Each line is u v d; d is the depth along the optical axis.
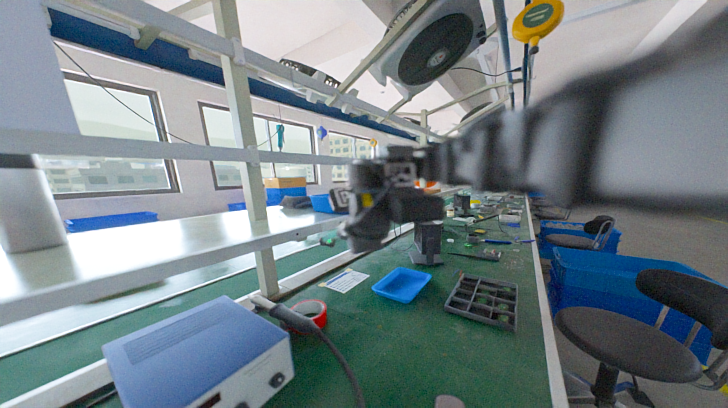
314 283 0.786
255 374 0.344
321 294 0.712
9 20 0.305
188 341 0.379
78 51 2.295
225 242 0.423
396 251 1.097
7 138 0.309
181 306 0.661
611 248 2.106
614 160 0.063
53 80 0.337
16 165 0.373
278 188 3.754
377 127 2.319
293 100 1.466
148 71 2.726
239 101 0.563
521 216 1.887
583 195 0.071
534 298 0.665
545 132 0.087
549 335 0.512
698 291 0.701
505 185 0.112
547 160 0.078
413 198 0.226
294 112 4.478
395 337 0.517
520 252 1.050
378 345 0.494
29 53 0.319
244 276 0.853
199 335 0.393
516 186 0.104
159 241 0.439
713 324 0.634
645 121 0.056
